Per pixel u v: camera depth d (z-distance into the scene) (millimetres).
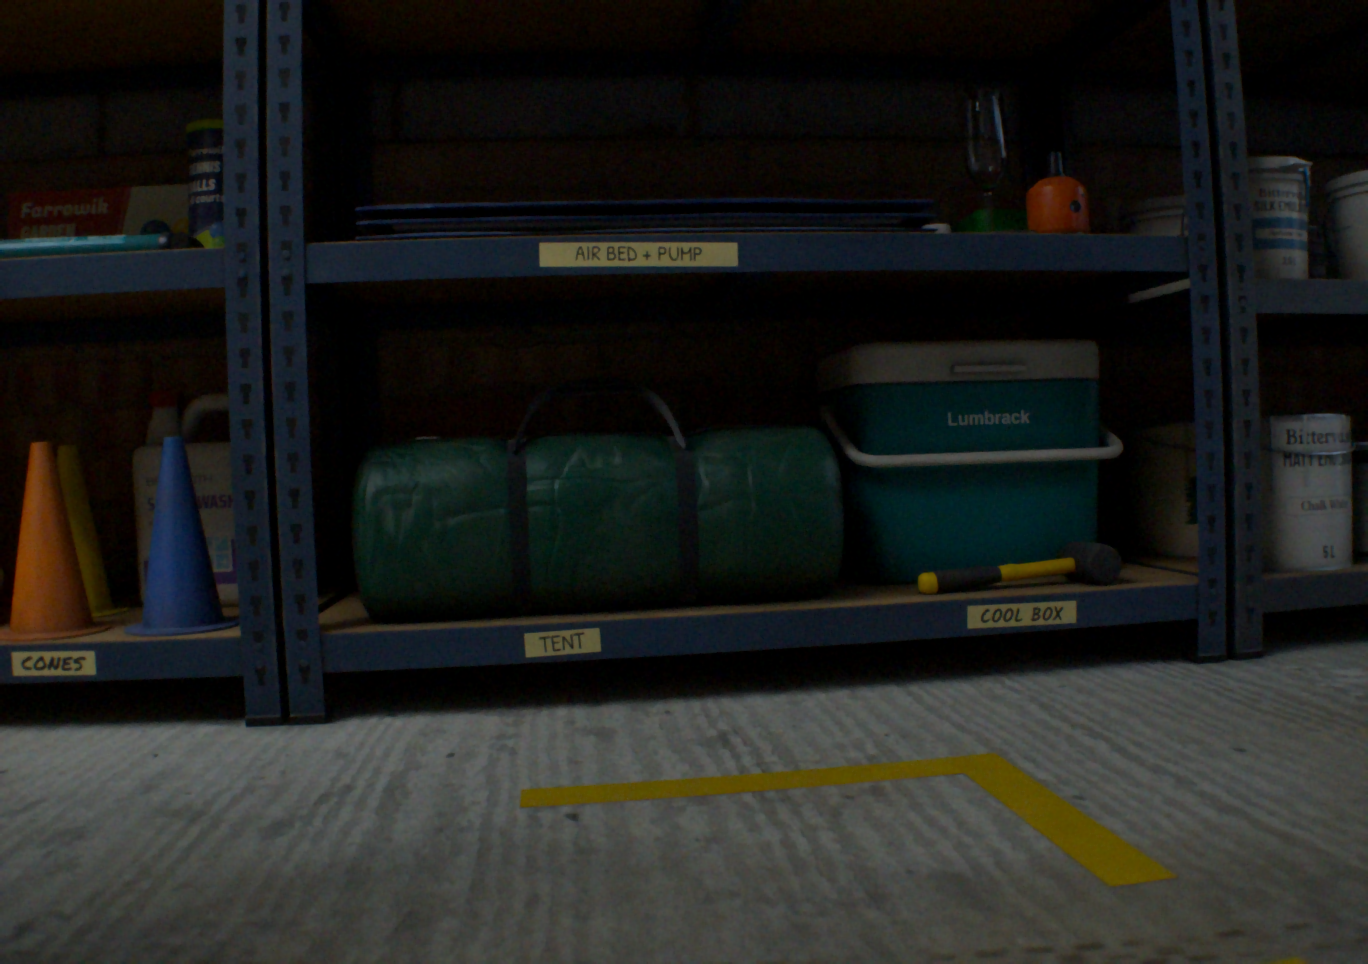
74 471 1308
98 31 1363
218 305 1460
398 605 1168
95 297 1324
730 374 1636
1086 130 1694
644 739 1043
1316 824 710
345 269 1128
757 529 1205
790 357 1646
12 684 1363
